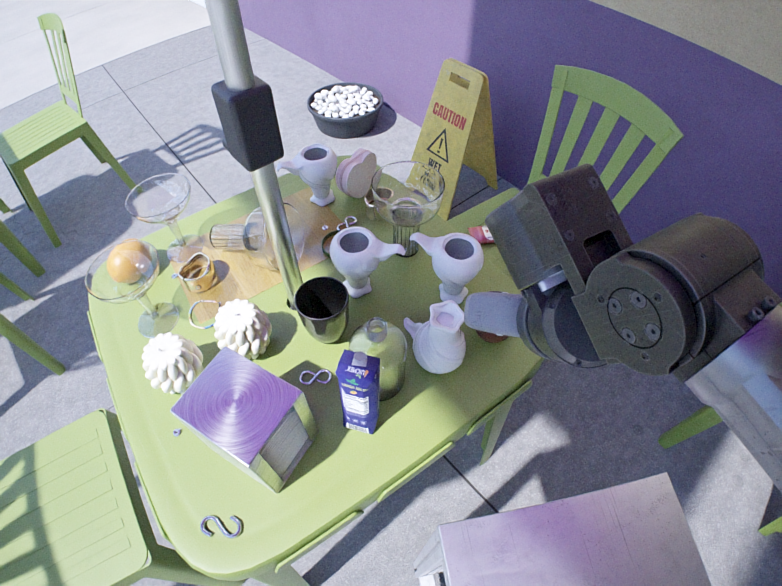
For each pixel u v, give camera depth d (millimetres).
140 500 819
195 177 2096
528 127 1823
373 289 780
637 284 176
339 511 552
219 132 2349
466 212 1306
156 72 2878
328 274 800
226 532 524
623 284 184
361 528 1157
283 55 2985
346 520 557
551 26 1478
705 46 1121
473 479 1245
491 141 1796
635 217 1647
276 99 2574
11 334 1220
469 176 2114
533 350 322
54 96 2742
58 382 1392
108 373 664
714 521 1144
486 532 506
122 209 1952
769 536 1102
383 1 2046
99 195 2020
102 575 690
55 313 1575
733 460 1258
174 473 573
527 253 255
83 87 2798
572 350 253
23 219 1920
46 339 1499
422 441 613
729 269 169
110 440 855
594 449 1298
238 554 512
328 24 2494
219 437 466
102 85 2796
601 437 1322
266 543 523
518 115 1829
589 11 1338
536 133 1808
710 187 1344
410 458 597
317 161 815
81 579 681
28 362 1434
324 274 800
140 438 600
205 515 540
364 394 520
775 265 1285
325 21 2499
